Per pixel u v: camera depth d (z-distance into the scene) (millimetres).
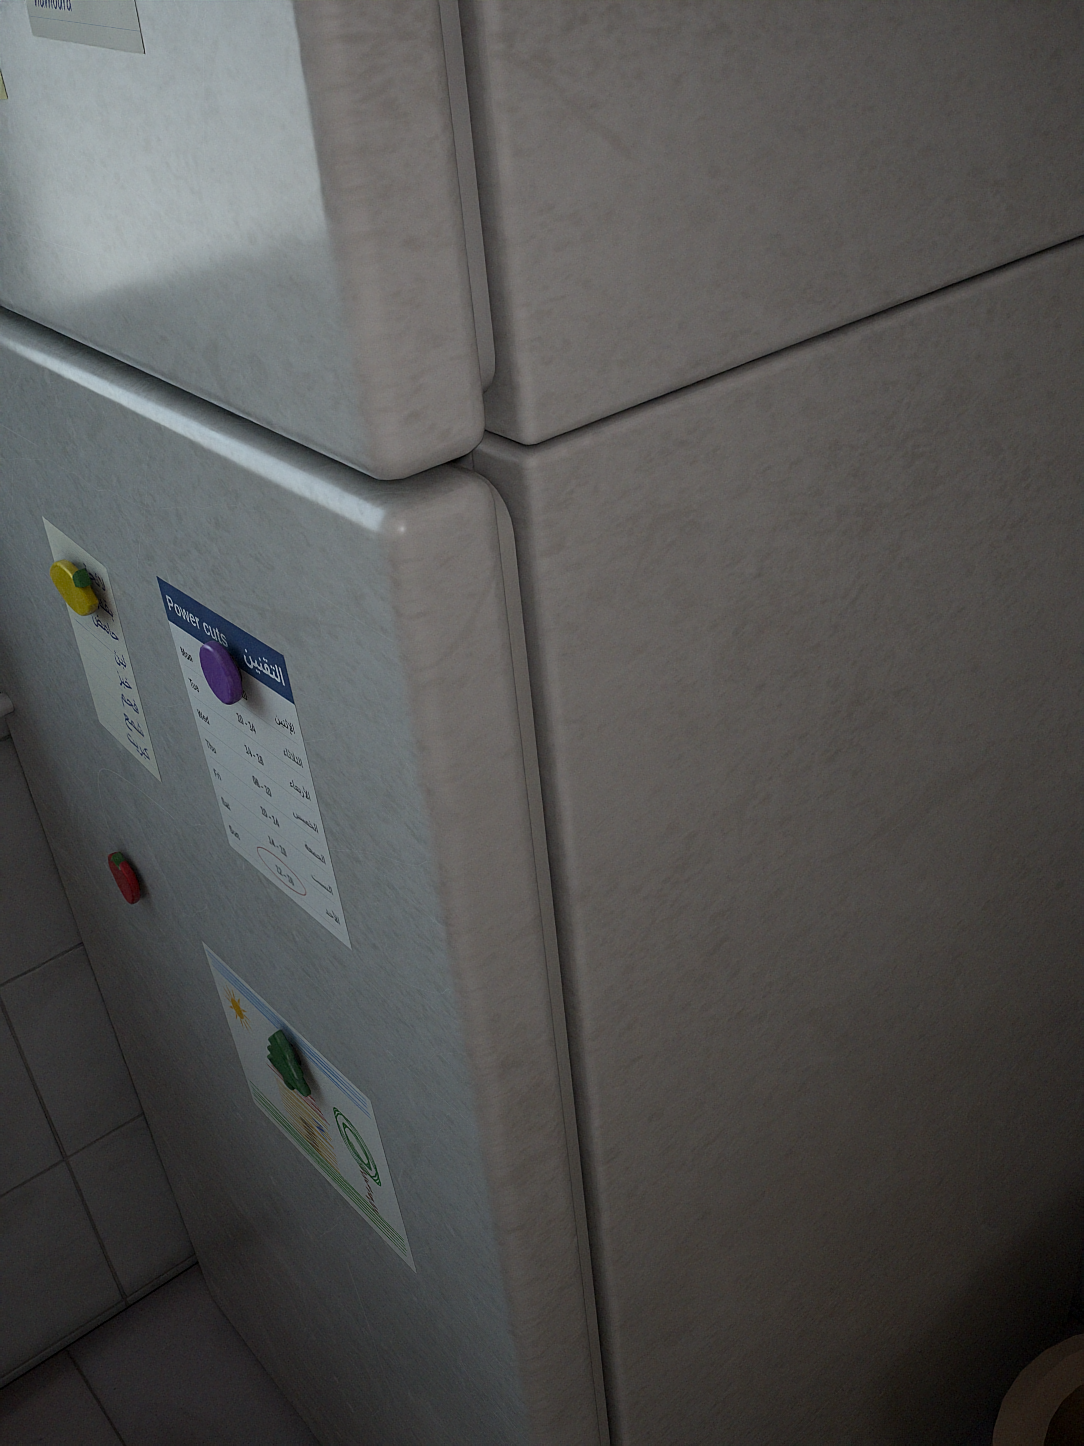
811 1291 985
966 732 817
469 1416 910
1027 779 891
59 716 1001
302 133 435
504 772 581
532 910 627
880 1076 920
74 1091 1464
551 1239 740
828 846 766
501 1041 648
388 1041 724
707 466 589
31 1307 1539
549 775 610
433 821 573
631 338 534
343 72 420
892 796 790
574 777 610
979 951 944
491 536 529
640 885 670
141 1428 1503
